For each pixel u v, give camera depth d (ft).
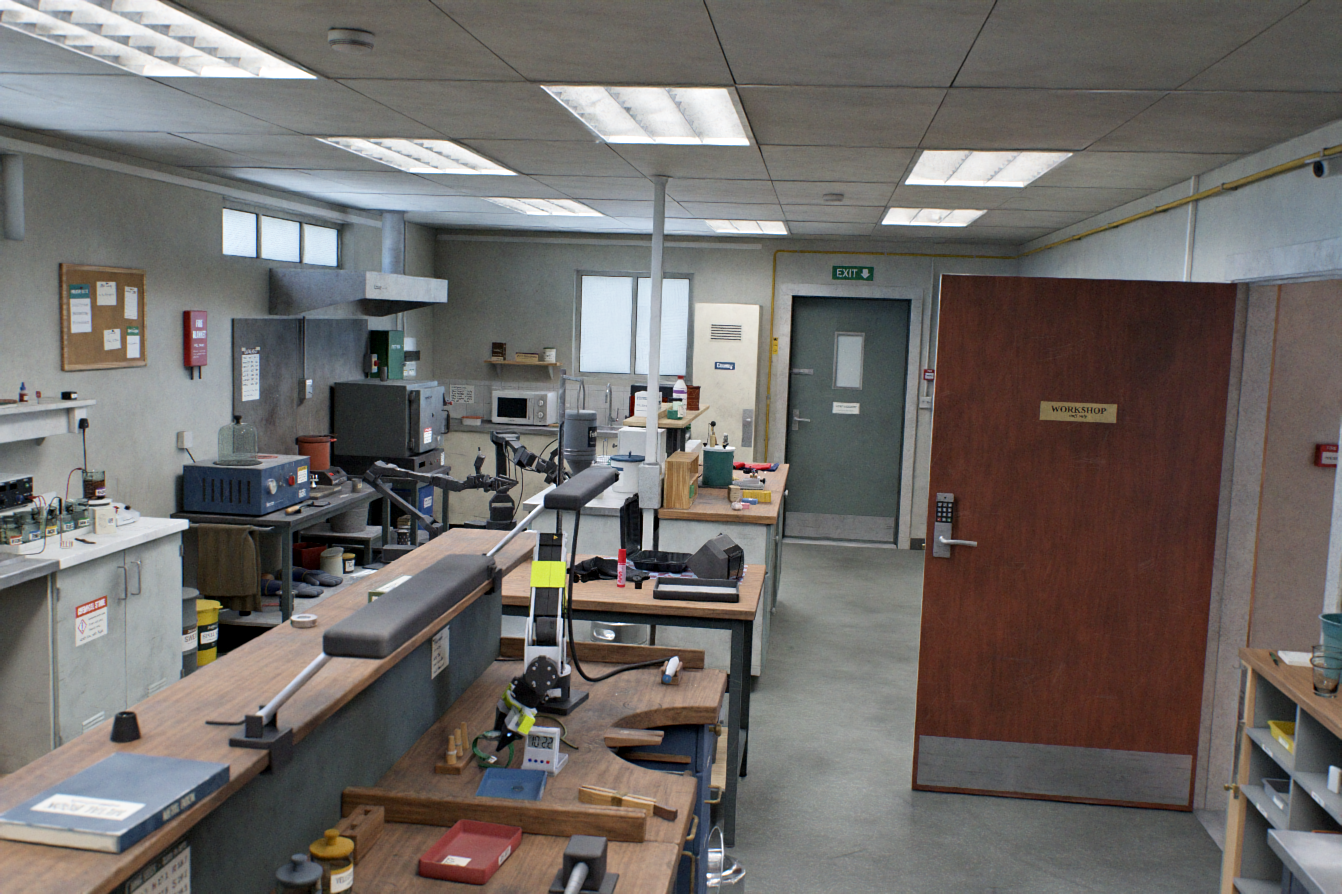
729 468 22.595
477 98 12.788
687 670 10.381
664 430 24.027
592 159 17.503
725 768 14.856
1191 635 15.481
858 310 33.495
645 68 10.921
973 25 8.946
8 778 4.795
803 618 25.222
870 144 15.075
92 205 18.203
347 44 9.796
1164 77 10.530
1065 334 15.276
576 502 7.879
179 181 20.435
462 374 34.379
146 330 19.699
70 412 16.934
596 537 19.984
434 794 7.131
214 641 20.206
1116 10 8.388
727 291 33.280
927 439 33.072
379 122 14.720
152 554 16.652
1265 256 14.005
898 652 22.876
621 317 34.044
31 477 16.040
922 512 33.292
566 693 9.300
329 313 26.893
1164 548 15.408
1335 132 12.365
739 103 12.407
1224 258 15.606
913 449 33.085
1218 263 15.835
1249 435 15.302
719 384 31.718
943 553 15.682
